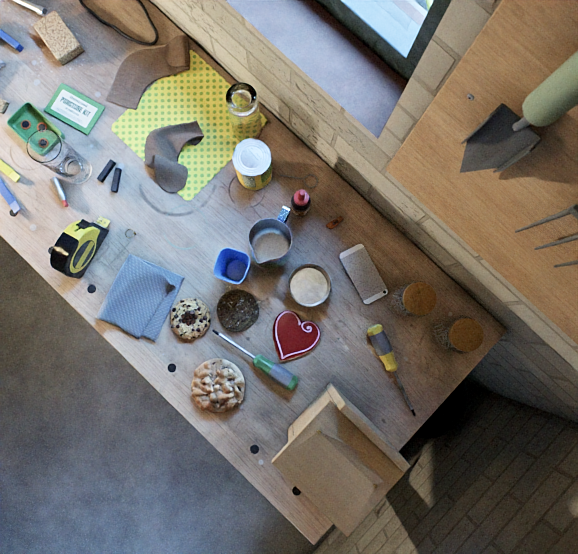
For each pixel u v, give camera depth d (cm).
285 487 96.1
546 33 35.5
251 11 76.8
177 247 100.5
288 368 98.3
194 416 97.3
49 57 104.3
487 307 98.3
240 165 91.8
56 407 183.5
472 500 124.7
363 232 100.9
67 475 181.2
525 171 50.3
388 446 73.5
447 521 126.5
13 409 183.4
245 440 96.9
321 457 76.7
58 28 102.1
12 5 105.4
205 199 101.5
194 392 95.4
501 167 47.7
